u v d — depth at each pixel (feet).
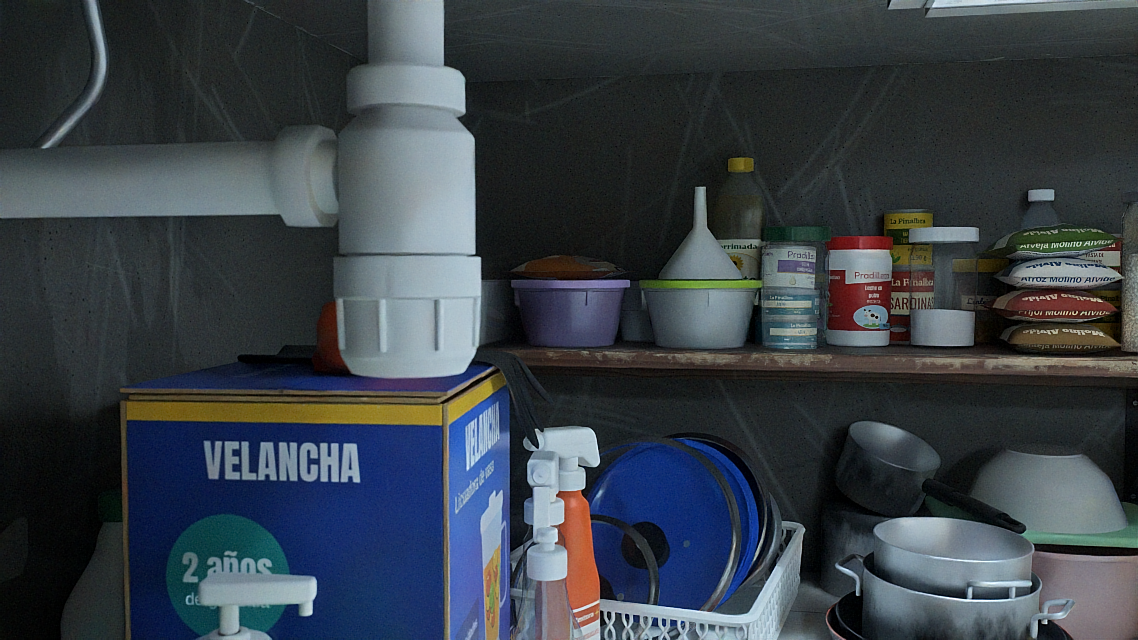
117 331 2.991
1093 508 4.406
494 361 2.638
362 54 4.603
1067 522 4.161
